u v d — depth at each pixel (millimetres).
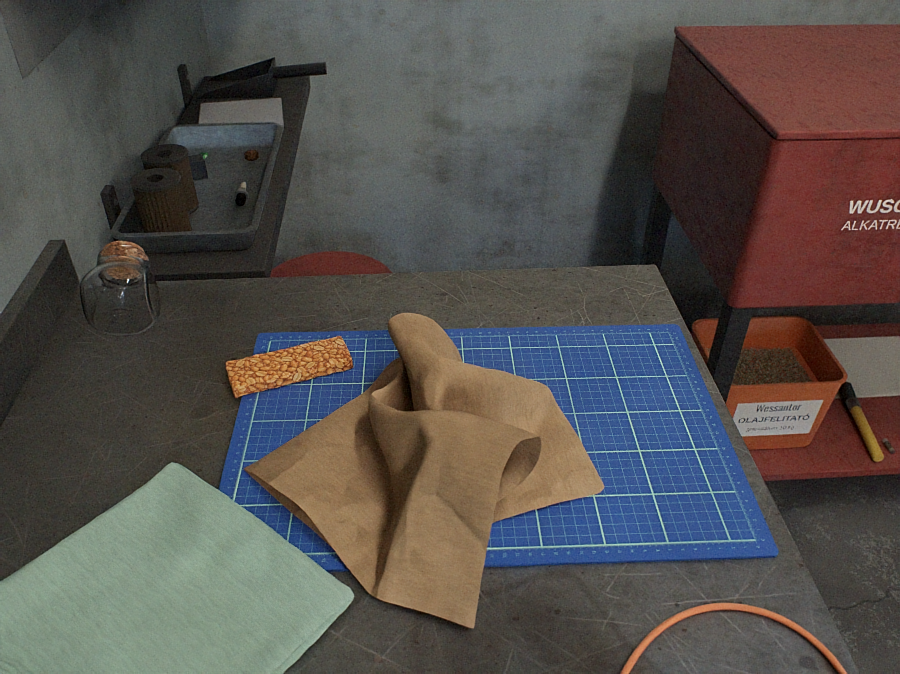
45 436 713
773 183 1201
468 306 875
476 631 560
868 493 1828
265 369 760
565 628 561
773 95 1260
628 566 603
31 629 549
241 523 608
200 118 1357
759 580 593
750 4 1662
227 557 589
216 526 607
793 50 1440
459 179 1871
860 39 1496
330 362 769
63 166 917
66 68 934
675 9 1659
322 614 556
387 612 572
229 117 1360
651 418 728
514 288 903
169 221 1012
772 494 1826
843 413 1782
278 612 559
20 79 819
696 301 2141
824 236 1266
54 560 586
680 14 1666
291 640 539
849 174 1199
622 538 620
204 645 538
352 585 590
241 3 1597
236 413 738
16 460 689
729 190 1325
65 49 933
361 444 696
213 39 1637
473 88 1737
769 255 1282
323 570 583
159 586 576
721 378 1458
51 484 667
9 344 742
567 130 1812
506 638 555
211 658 531
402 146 1811
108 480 671
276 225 1092
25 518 638
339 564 600
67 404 747
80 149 968
